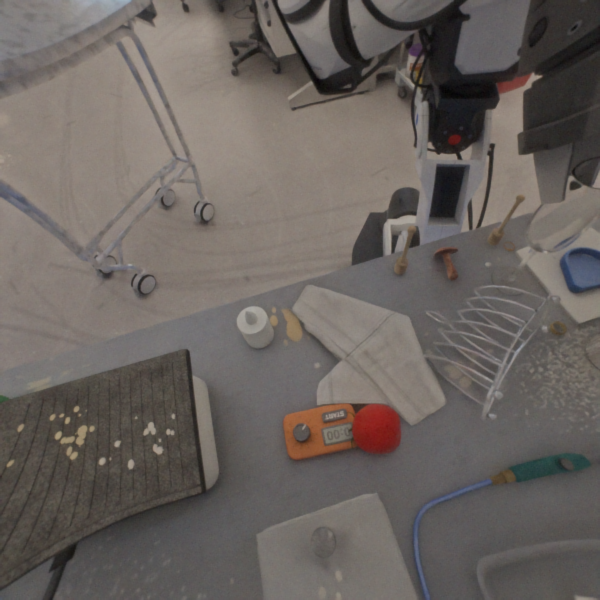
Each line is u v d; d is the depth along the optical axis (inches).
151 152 88.18
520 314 19.94
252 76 103.99
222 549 15.21
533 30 13.06
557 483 15.63
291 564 14.57
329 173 78.54
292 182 77.97
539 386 17.76
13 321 64.52
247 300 21.87
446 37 23.37
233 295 63.71
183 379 15.04
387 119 87.35
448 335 19.64
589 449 16.25
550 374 18.03
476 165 31.33
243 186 78.54
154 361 15.78
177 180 66.21
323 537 14.08
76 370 20.26
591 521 15.11
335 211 72.47
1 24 41.26
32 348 61.21
